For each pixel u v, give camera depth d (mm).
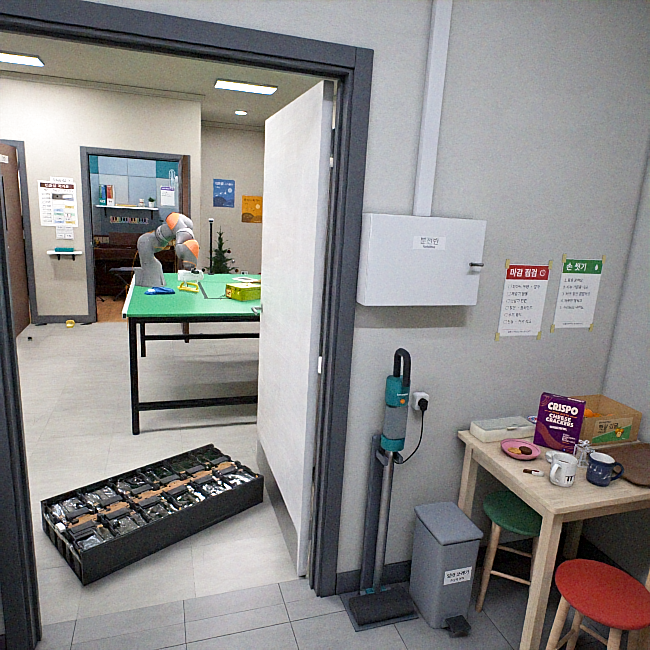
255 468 3154
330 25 1618
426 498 2207
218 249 8364
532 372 2223
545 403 2010
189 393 4296
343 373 1920
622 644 2001
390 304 1819
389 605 2058
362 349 1934
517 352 2170
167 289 4049
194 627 1959
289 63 1608
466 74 1799
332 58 1633
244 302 3873
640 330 2185
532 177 1985
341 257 1817
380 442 2007
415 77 1745
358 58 1658
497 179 1939
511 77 1856
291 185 2231
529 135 1937
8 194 5400
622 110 2041
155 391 4295
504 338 2131
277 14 1563
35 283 6115
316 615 2052
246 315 3522
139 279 4286
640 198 2174
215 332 6313
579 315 2226
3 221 1513
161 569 2253
